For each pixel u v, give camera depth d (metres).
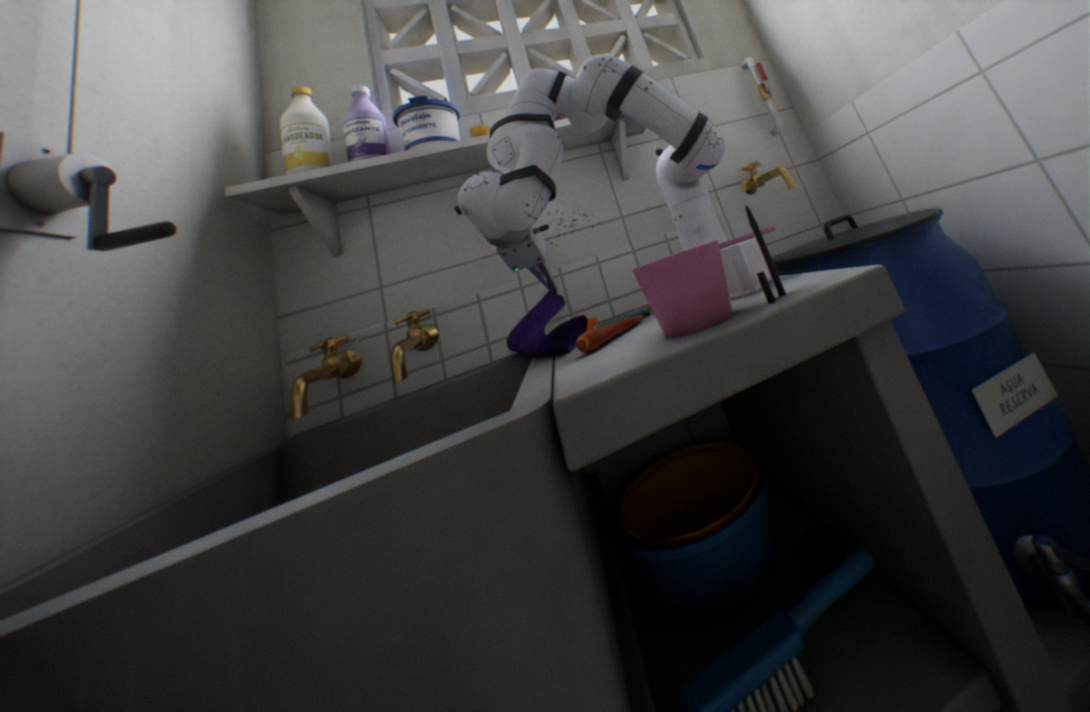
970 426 0.598
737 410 0.853
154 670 0.245
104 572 0.399
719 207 1.109
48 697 0.233
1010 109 0.731
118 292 0.526
